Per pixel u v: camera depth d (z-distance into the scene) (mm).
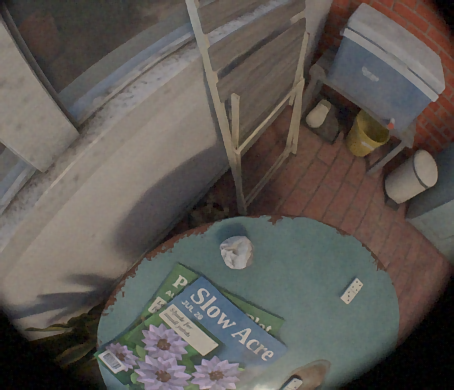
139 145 485
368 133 1245
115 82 370
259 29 460
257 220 392
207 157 872
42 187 291
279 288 336
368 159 1233
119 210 573
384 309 293
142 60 407
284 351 272
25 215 269
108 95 357
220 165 1076
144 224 771
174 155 647
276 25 500
